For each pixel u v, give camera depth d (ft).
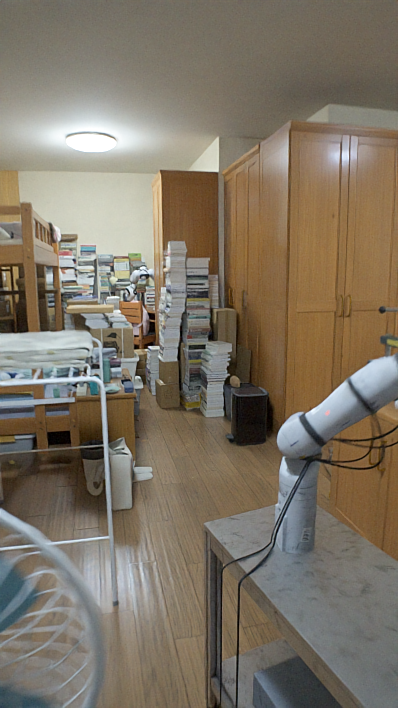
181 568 6.492
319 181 10.389
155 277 17.745
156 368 15.541
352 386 3.107
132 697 4.428
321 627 2.762
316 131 10.173
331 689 2.472
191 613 5.604
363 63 9.522
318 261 10.730
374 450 6.204
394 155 10.668
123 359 12.936
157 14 7.632
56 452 10.740
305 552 3.532
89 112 12.586
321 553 3.519
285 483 3.478
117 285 21.153
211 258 15.841
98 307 12.972
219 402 13.271
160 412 13.741
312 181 10.354
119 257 20.934
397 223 10.968
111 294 21.146
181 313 13.988
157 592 5.992
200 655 4.955
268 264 11.745
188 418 13.165
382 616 2.834
